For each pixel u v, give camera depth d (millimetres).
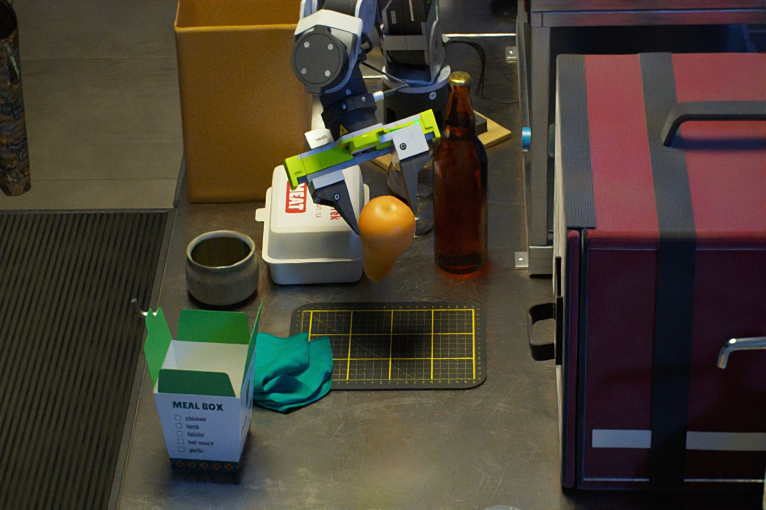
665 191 2319
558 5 2588
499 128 3069
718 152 2392
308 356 2616
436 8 3279
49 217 4740
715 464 2380
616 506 2389
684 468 2383
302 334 2654
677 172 2353
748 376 2320
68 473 3997
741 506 2383
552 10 2592
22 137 4774
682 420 2350
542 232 2738
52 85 5238
